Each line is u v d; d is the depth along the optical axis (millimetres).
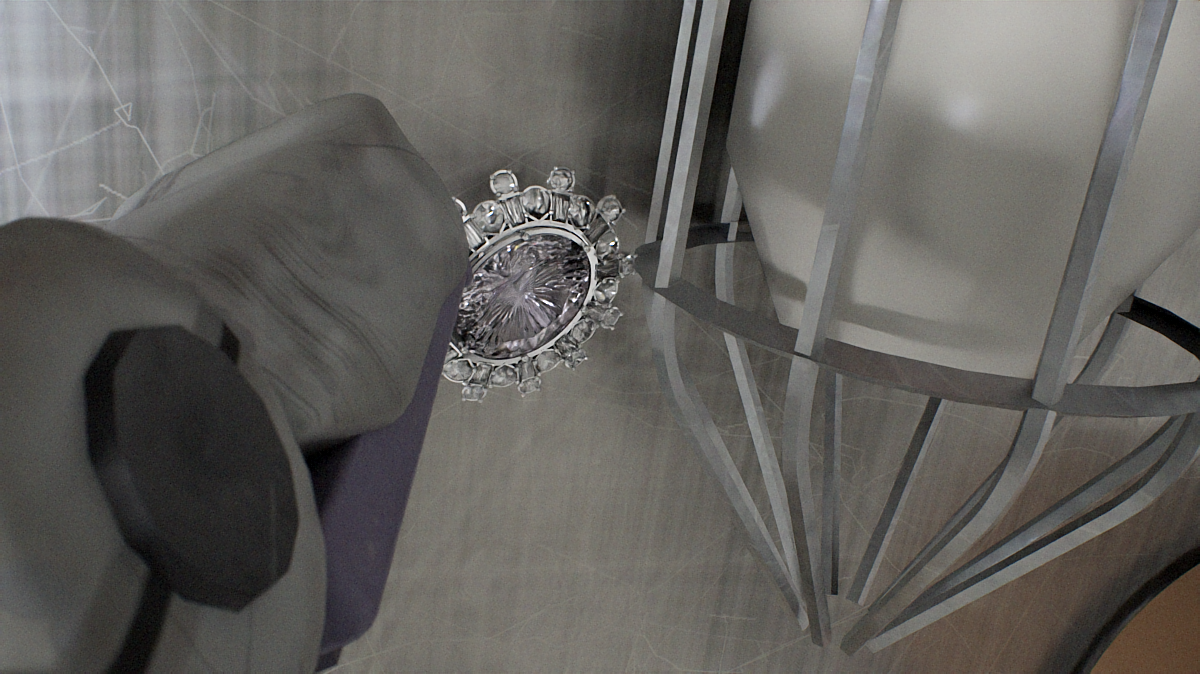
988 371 103
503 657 163
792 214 102
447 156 128
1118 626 212
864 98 83
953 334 100
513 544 155
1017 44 84
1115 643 204
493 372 113
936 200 90
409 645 156
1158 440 114
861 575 139
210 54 115
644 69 132
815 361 90
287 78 119
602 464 154
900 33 88
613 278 115
